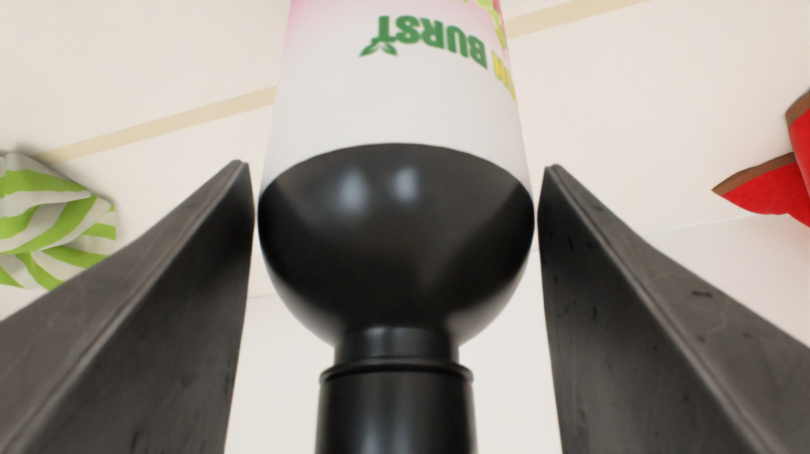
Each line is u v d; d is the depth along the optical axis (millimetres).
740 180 376
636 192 395
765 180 369
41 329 50
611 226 72
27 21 251
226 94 297
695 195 400
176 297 64
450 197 75
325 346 505
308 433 467
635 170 370
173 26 255
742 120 325
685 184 387
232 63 277
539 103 308
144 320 57
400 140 77
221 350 79
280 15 251
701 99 308
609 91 300
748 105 313
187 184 374
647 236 448
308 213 77
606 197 401
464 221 76
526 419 410
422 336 78
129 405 55
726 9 253
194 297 69
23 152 339
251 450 477
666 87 298
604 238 70
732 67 286
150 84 289
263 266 497
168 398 63
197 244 69
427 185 75
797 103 307
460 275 77
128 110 306
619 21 258
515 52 274
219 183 80
